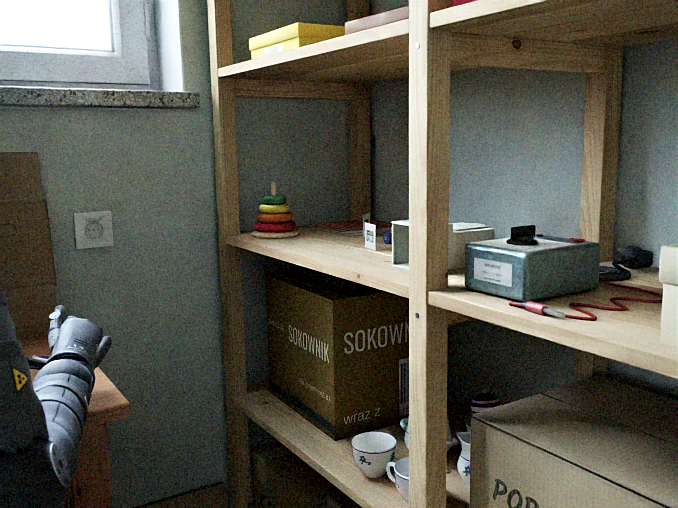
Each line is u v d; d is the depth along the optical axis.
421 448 1.009
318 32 1.247
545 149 1.308
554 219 1.307
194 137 1.579
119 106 1.455
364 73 1.483
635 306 0.855
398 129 1.694
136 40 1.626
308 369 1.470
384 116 1.738
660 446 0.893
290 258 1.312
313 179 1.765
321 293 1.407
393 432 1.433
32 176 1.389
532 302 0.831
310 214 1.774
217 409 1.703
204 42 1.563
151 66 1.672
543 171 1.318
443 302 0.935
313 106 1.737
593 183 1.151
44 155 1.413
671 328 0.687
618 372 1.219
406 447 1.362
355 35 1.050
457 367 1.594
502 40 0.984
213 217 1.630
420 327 0.981
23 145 1.389
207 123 1.592
